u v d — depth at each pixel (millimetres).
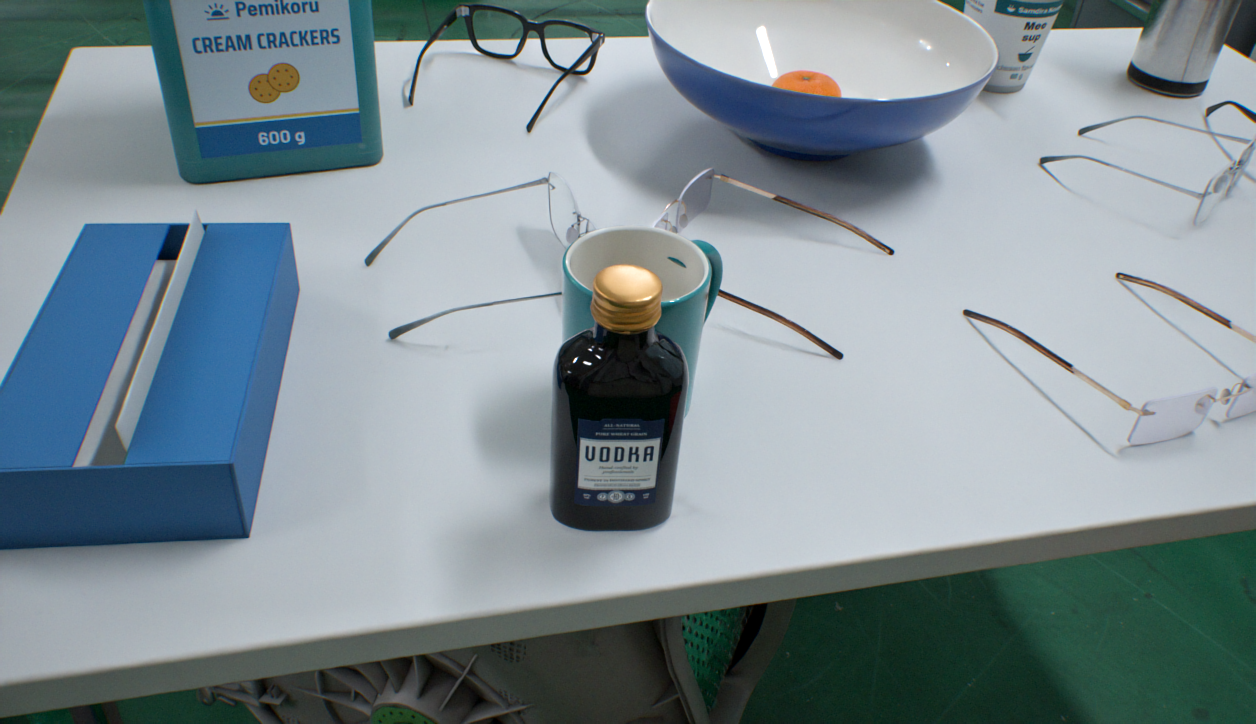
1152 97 1052
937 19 935
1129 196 879
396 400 608
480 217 775
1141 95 1054
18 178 769
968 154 919
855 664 1395
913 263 770
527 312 686
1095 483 598
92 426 530
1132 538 587
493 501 552
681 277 598
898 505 572
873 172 879
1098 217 846
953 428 626
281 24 733
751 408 627
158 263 646
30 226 721
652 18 872
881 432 618
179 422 508
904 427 624
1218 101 1057
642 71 1008
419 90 937
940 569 561
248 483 520
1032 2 965
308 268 707
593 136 892
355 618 487
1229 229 847
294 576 503
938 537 555
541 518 545
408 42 1020
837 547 544
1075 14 3091
